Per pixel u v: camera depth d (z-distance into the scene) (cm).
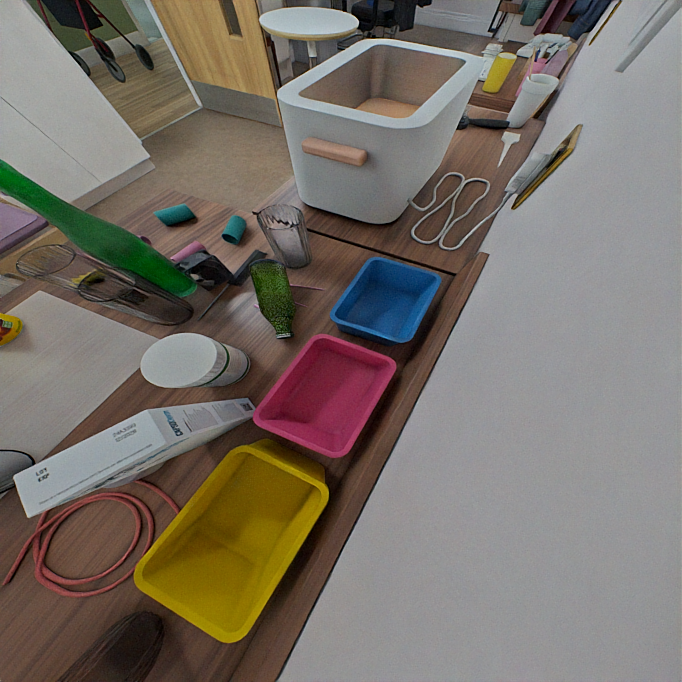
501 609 6.1
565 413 7.8
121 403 27.4
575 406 7.6
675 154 10.3
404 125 24.8
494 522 7.8
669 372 5.9
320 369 29.4
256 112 197.7
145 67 245.0
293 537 18.7
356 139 27.1
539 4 101.7
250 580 19.6
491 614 6.3
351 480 21.0
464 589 7.4
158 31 285.9
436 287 27.8
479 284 26.4
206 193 166.1
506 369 12.2
